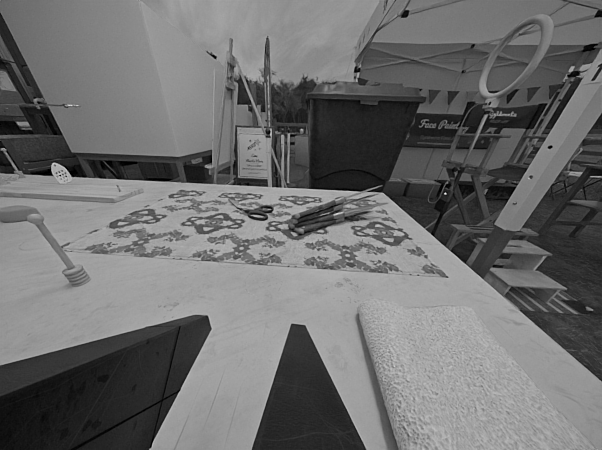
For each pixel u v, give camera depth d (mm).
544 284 1163
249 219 480
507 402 151
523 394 155
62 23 1190
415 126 2982
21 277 282
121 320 226
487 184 1641
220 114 1736
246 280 291
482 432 135
